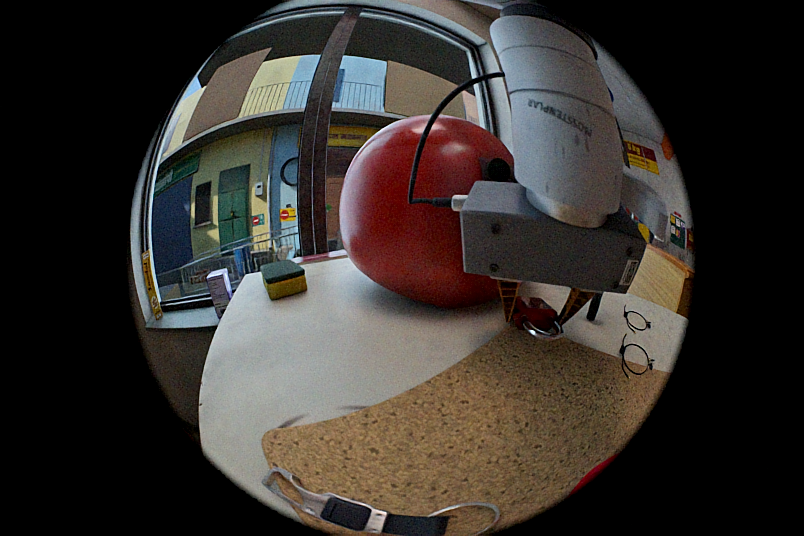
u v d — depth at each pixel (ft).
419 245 0.623
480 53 2.277
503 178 0.578
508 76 0.185
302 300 0.778
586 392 0.221
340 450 0.194
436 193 0.577
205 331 0.836
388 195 0.610
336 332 0.578
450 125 0.605
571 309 0.424
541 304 0.538
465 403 0.314
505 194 0.369
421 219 0.598
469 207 0.348
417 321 0.658
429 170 0.574
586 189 0.180
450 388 0.360
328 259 1.554
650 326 0.231
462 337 0.558
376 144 0.656
